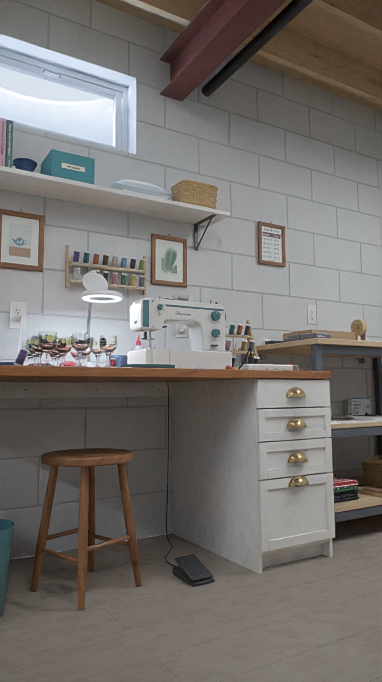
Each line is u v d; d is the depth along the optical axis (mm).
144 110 2662
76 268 2329
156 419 2526
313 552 2130
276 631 1466
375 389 3300
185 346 2649
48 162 2215
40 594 1754
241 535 2035
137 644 1397
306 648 1367
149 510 2461
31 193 2300
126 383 2436
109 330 2448
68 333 2346
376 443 3286
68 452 1865
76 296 2382
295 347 2492
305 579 1871
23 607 1648
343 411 3167
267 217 3011
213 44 2329
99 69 2582
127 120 2720
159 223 2642
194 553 2187
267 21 2724
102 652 1356
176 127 2751
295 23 2753
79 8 2532
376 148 3570
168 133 2722
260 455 1969
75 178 2228
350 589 1772
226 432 2155
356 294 3327
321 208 3242
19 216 2270
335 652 1344
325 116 3342
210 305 2220
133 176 2592
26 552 2164
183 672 1255
